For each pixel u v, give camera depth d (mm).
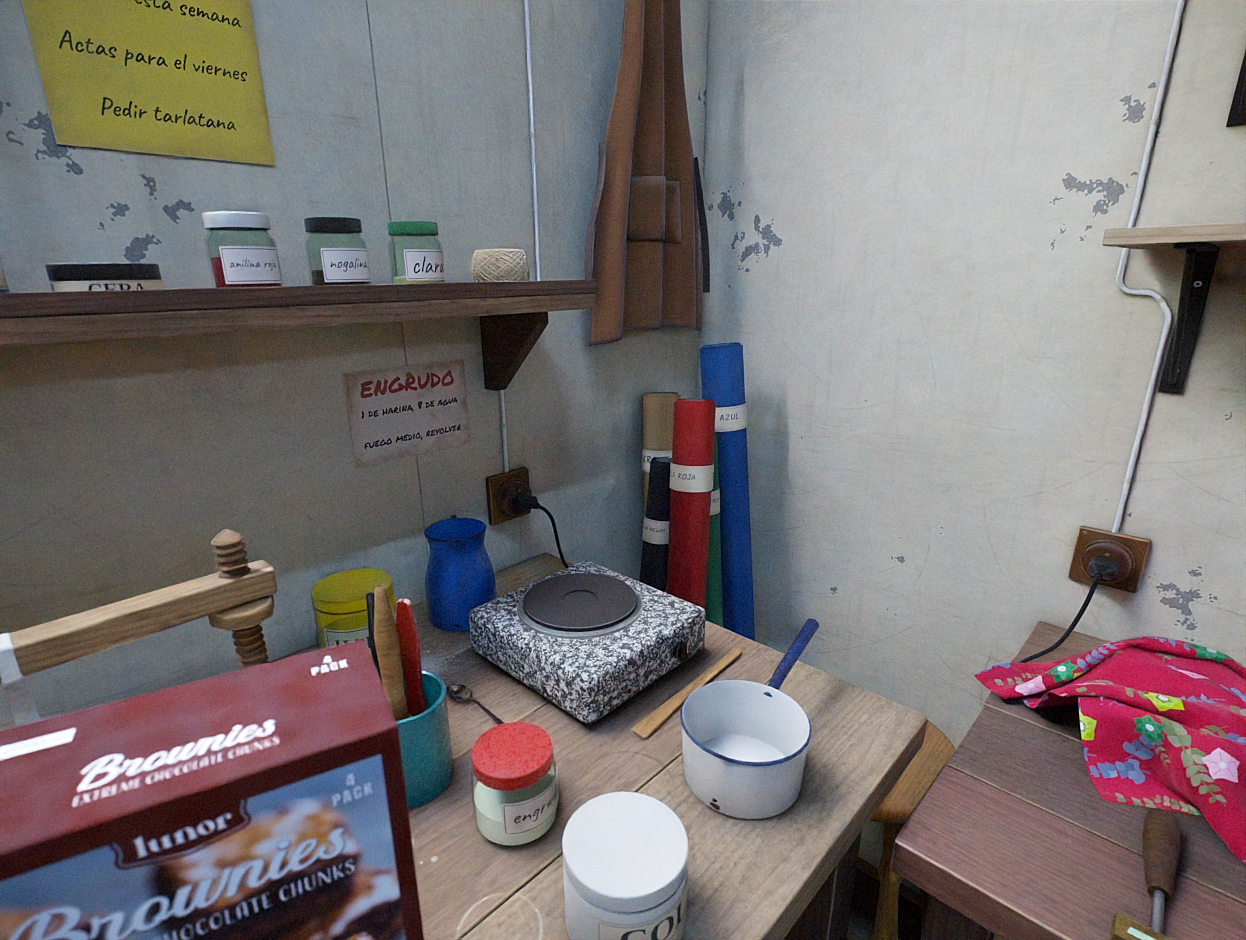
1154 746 707
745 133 1249
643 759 696
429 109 890
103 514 720
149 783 292
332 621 815
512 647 799
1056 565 1045
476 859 580
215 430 783
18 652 438
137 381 717
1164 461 919
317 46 776
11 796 285
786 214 1229
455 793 654
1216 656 796
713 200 1332
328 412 878
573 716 766
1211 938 563
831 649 1382
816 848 585
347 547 939
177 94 688
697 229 1287
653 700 792
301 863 322
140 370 717
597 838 507
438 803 642
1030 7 908
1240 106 779
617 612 825
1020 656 978
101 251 672
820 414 1274
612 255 1098
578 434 1230
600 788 658
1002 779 742
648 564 1255
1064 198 930
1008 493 1070
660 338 1343
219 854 300
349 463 914
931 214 1055
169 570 779
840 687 811
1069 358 970
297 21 755
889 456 1197
